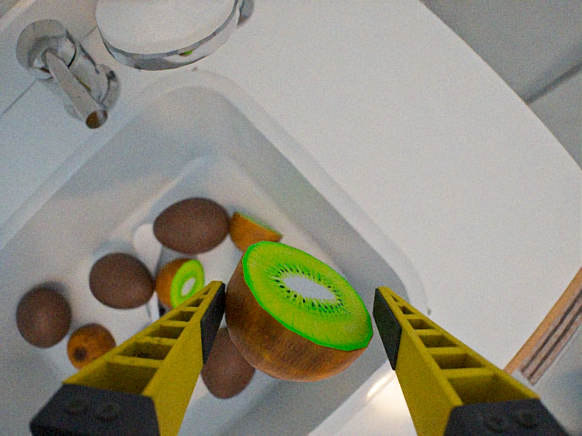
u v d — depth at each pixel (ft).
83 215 1.046
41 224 0.922
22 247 0.920
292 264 0.442
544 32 2.645
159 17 0.327
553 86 2.784
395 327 0.328
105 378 0.237
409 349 0.292
